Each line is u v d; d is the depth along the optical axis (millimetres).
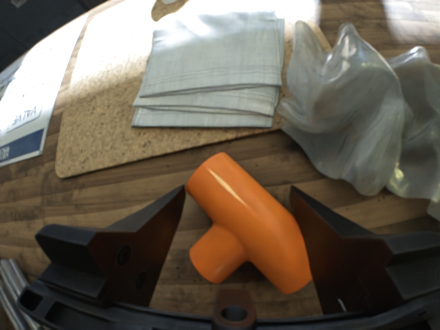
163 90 176
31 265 171
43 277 51
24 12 1375
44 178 200
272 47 166
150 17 234
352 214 126
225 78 165
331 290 69
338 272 65
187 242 146
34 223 186
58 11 1531
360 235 64
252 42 171
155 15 232
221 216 110
